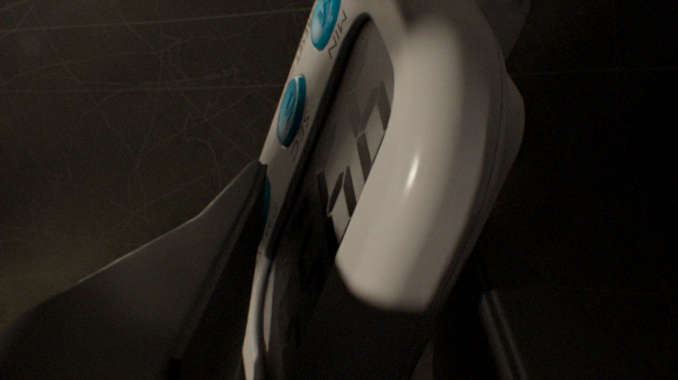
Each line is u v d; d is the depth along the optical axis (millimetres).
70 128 229
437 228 138
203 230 154
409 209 137
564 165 197
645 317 202
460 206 137
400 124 140
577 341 135
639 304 202
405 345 147
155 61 216
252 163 183
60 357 117
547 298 146
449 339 168
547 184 199
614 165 194
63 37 221
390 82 153
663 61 184
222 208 163
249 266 173
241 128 215
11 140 235
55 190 236
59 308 127
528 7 186
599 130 192
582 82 190
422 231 138
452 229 138
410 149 137
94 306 129
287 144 188
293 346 171
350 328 146
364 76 164
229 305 156
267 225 191
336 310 149
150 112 221
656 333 203
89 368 115
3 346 118
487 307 143
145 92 220
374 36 164
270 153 199
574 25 187
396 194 138
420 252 139
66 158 232
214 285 139
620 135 191
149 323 127
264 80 210
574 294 205
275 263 190
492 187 139
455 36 140
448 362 167
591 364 129
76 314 126
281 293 183
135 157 226
